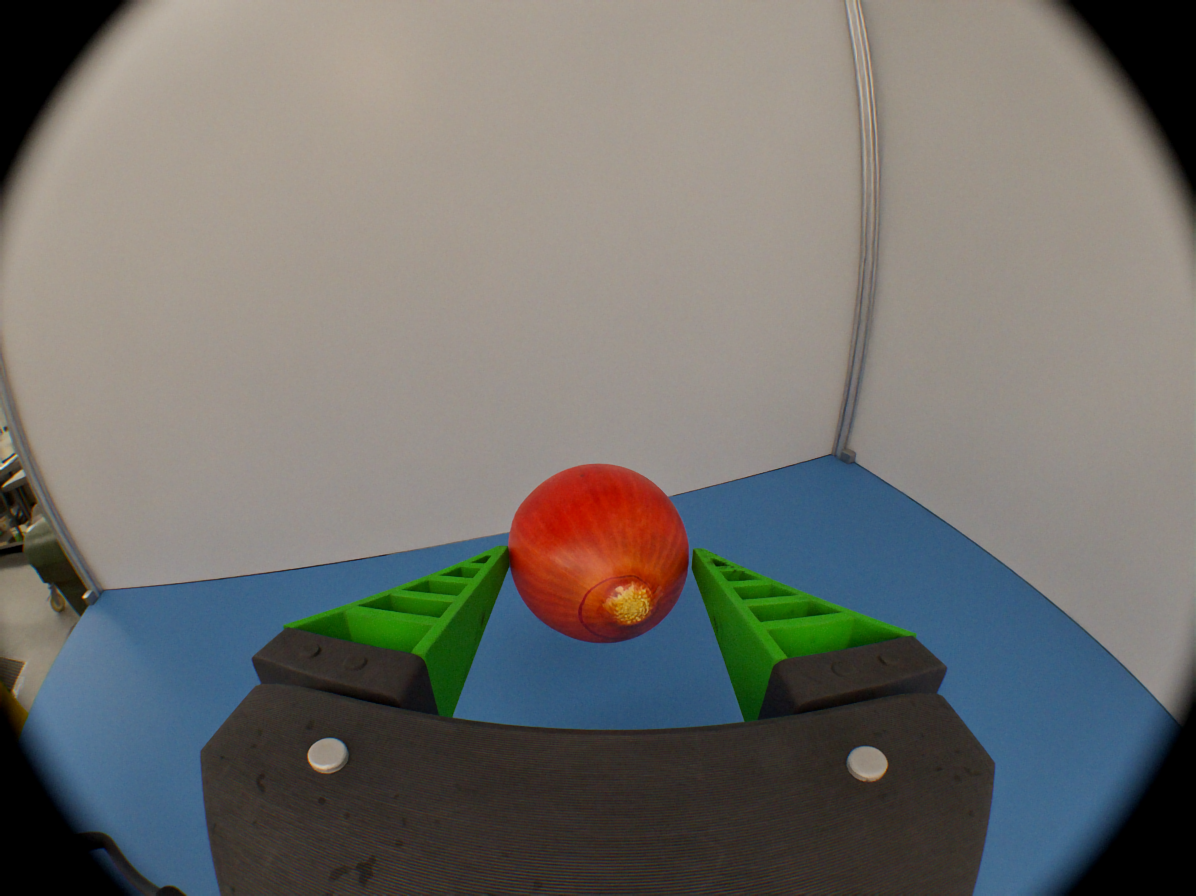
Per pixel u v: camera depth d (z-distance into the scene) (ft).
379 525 1.400
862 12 0.894
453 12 0.730
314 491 1.262
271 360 1.036
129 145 0.488
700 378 1.547
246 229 0.838
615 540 0.399
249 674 0.879
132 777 0.391
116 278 0.672
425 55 0.784
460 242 1.092
